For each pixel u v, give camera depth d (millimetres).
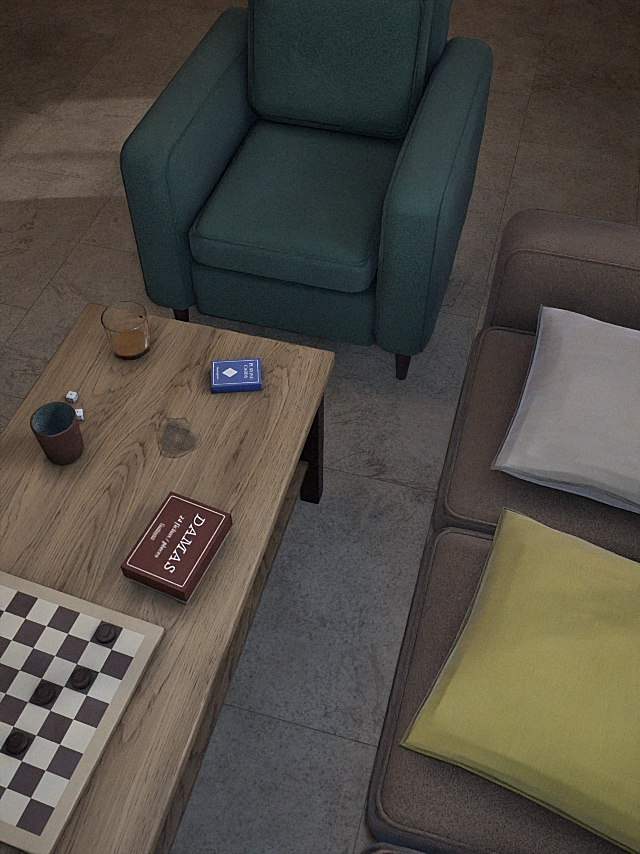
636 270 1568
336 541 1873
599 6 3492
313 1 1909
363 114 2044
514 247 1614
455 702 1099
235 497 1405
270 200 1949
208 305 2093
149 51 3243
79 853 1064
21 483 1422
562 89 3079
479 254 2493
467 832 1103
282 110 2090
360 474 1988
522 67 3177
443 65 2012
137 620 1250
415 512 1922
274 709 1635
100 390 1553
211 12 3446
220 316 2113
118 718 1160
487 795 1118
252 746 1591
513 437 1410
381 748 1187
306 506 1931
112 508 1391
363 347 2251
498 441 1516
